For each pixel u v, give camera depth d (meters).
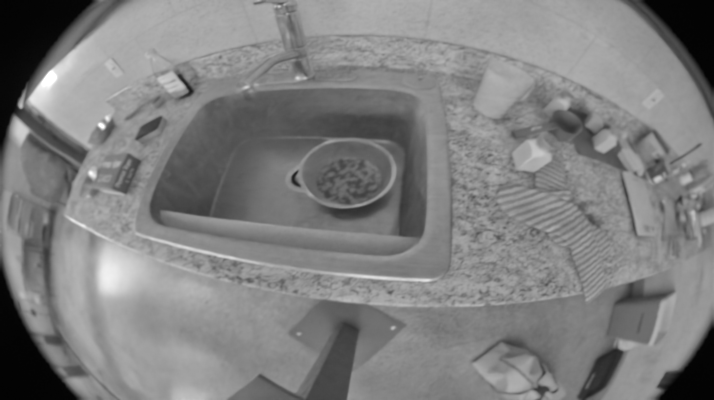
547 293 0.284
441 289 0.295
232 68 0.460
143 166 0.377
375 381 0.928
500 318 1.051
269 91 0.448
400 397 0.876
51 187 0.700
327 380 0.426
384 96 0.459
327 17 0.328
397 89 0.432
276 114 0.538
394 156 0.621
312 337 1.022
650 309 0.545
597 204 0.340
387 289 0.296
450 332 1.037
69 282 0.925
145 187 0.351
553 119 0.390
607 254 0.292
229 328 1.025
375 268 0.304
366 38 0.382
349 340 0.834
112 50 0.196
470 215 0.333
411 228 0.430
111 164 0.322
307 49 0.355
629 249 0.299
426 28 0.345
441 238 0.319
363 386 0.913
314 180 0.578
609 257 0.297
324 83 0.439
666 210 0.332
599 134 0.369
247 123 0.575
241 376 0.897
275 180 0.596
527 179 0.357
